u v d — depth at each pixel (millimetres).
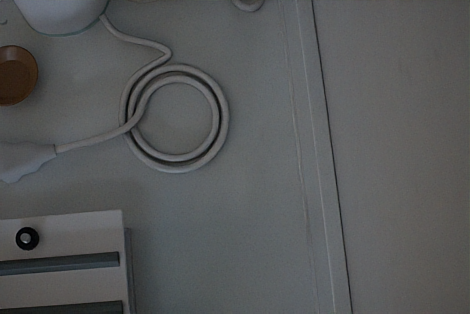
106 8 578
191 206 548
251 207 547
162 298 532
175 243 541
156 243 541
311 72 481
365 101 352
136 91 562
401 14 269
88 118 564
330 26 430
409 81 268
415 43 254
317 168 467
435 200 248
